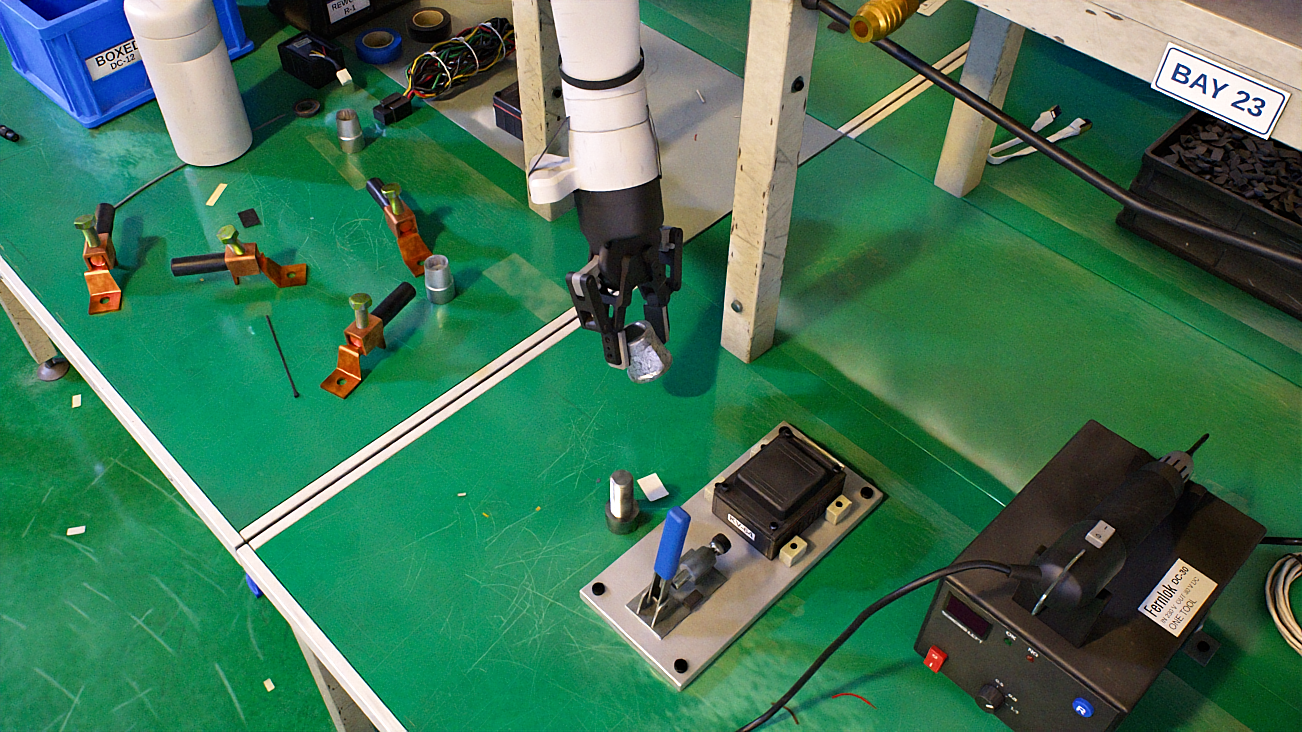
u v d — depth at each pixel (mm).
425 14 1541
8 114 1413
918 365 1120
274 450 1052
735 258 1043
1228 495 1012
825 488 960
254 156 1353
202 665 1770
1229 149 1193
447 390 1101
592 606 932
